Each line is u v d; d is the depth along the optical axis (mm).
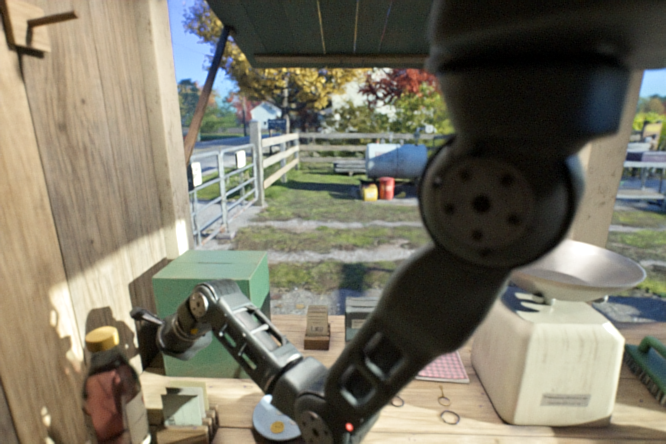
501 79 202
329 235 4734
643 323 1034
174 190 891
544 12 150
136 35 780
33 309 528
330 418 399
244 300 564
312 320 897
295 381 455
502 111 206
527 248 228
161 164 865
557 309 687
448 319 281
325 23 1429
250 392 757
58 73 569
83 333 632
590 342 624
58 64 569
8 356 490
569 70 191
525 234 224
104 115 679
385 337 346
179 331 583
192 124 1151
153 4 782
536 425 679
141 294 814
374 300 743
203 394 640
